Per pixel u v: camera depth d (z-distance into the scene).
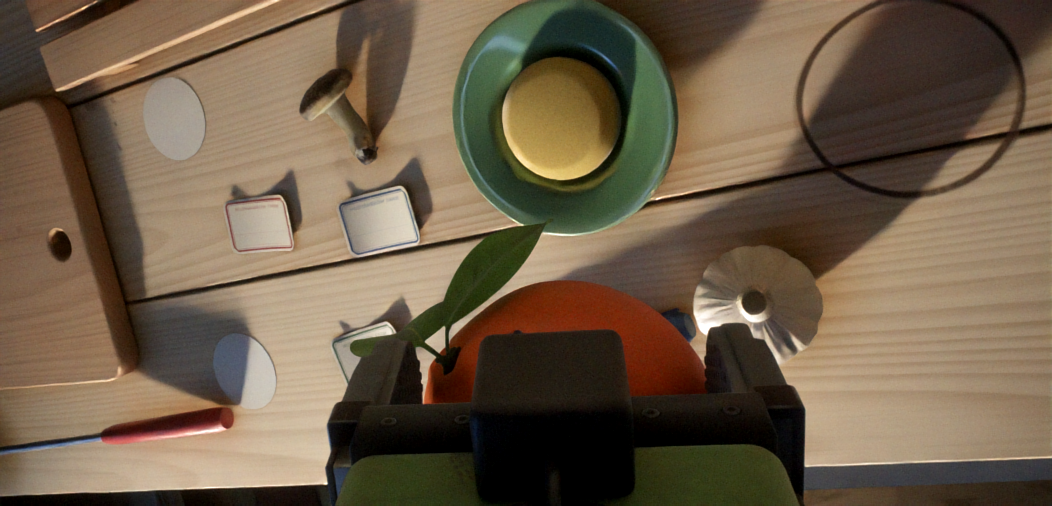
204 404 0.730
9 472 0.878
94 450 0.809
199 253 0.696
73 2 0.661
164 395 0.750
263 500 1.910
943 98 0.441
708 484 0.195
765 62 0.475
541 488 0.195
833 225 0.477
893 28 0.444
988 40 0.427
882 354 0.480
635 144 0.499
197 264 0.699
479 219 0.575
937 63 0.439
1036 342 0.445
